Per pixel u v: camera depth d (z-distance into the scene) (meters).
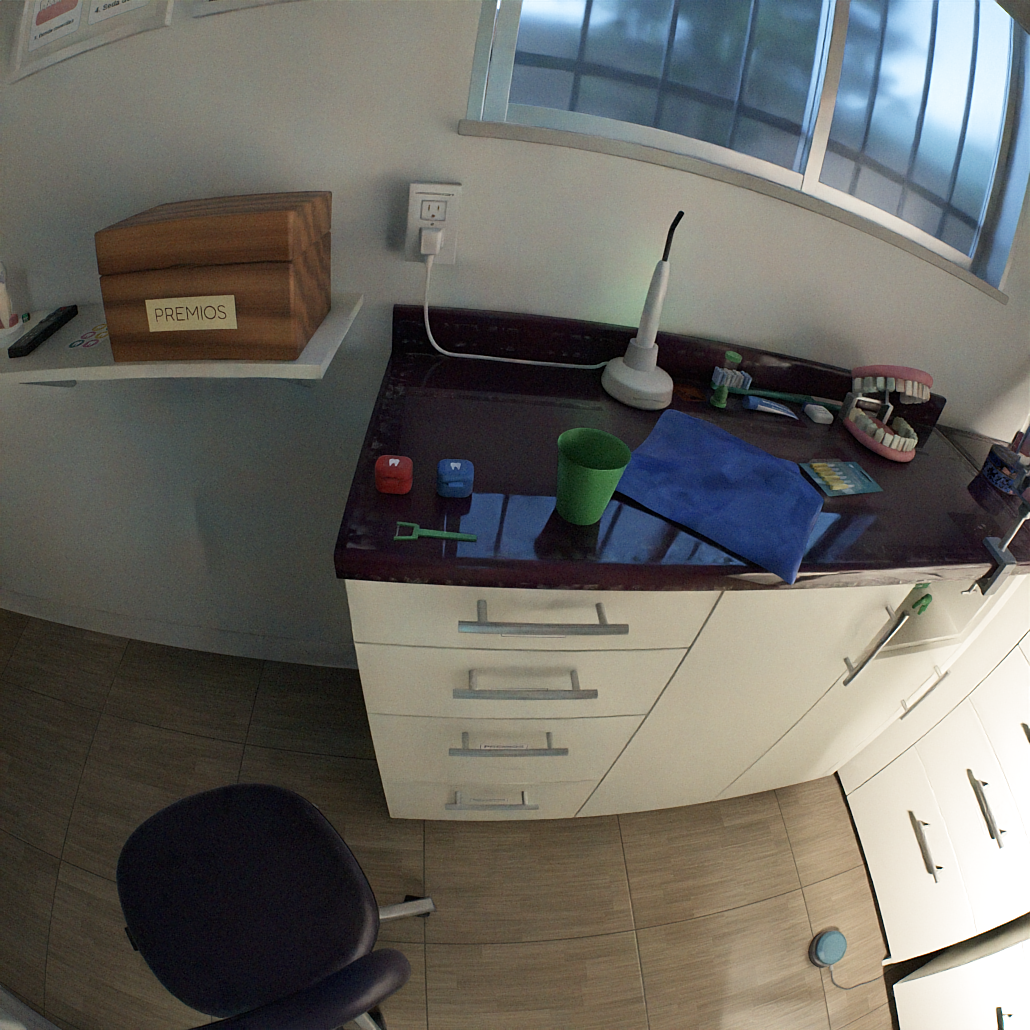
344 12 0.480
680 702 0.713
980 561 0.563
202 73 0.497
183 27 0.438
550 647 0.595
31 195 0.534
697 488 0.581
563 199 0.687
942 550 0.570
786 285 0.774
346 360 0.824
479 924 0.864
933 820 0.756
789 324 0.820
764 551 0.505
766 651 0.650
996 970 0.350
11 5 0.263
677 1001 0.721
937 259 0.704
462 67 0.554
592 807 0.997
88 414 0.823
